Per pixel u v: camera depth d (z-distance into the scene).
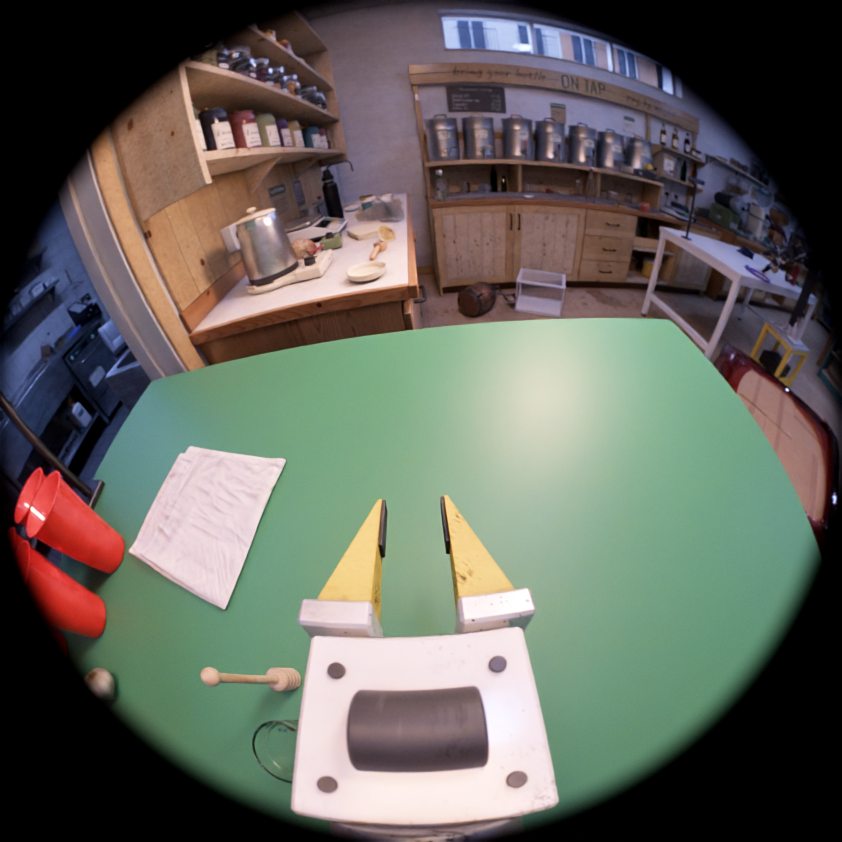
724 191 1.583
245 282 0.830
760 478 0.225
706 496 0.236
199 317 0.662
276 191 1.052
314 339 0.701
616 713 0.130
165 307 0.536
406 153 2.011
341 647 0.084
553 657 0.178
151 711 0.129
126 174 0.312
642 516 0.242
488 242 2.124
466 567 0.121
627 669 0.154
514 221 1.983
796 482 0.486
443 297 2.470
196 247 0.619
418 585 0.236
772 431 0.635
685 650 0.146
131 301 0.467
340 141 1.493
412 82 1.472
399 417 0.370
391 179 2.185
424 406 0.378
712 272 2.161
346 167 2.068
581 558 0.230
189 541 0.271
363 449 0.343
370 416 0.377
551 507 0.268
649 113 1.358
